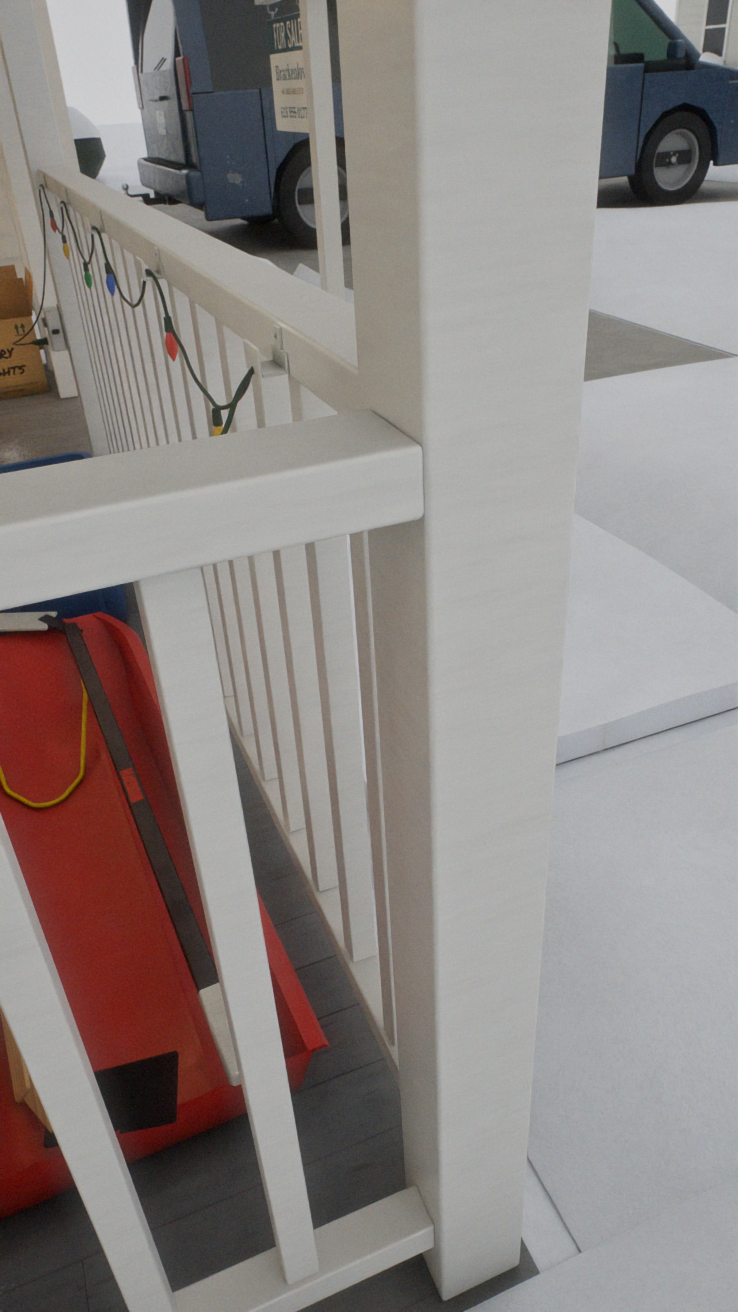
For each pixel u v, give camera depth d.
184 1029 1.209
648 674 1.736
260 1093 0.677
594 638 1.847
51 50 4.432
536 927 0.673
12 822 1.573
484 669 0.530
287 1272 0.820
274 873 1.447
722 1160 1.020
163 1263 0.975
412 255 0.407
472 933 0.648
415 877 0.643
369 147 0.421
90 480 0.427
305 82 3.930
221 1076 1.149
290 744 1.254
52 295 3.576
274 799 1.398
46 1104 0.598
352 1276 0.856
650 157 7.323
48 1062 0.580
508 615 0.517
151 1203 1.028
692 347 3.912
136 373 1.681
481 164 0.389
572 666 1.767
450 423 0.444
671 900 1.178
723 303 4.288
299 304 0.736
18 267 4.835
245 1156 1.068
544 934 1.176
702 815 1.324
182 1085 1.141
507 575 0.503
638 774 1.436
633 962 1.092
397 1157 1.057
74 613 2.077
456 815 0.582
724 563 2.084
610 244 5.434
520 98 0.382
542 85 0.383
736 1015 1.077
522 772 0.585
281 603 1.010
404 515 0.459
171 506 0.412
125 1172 0.683
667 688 1.695
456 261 0.406
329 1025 1.209
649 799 1.361
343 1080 1.142
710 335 3.958
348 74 0.423
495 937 0.660
